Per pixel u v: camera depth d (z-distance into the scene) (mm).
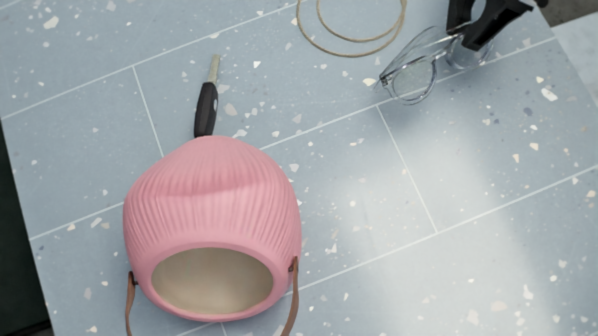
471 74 816
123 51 862
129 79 848
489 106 800
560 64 812
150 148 815
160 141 817
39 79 859
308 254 758
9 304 1483
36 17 892
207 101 789
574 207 752
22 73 864
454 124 796
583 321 710
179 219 604
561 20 1626
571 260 733
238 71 840
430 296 733
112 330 746
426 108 805
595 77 1057
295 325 734
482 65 819
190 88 837
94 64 859
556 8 1638
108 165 812
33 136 832
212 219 603
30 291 1490
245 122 816
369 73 826
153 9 880
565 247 738
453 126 795
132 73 850
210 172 631
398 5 854
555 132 783
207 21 867
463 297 730
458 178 774
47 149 825
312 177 787
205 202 602
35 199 804
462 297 730
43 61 868
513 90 805
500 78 811
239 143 706
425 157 785
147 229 616
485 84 810
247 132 812
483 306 725
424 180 776
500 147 782
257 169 642
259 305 680
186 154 683
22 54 874
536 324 714
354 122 806
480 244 747
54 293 764
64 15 889
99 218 790
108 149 818
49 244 784
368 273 746
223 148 687
